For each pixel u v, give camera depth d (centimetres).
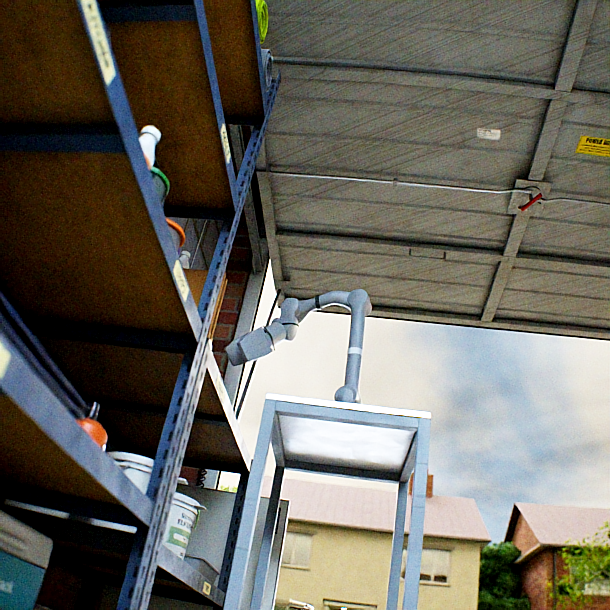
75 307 124.7
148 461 118.2
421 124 221.0
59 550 139.9
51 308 126.8
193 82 115.6
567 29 177.3
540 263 269.4
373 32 191.8
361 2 183.1
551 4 171.3
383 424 144.1
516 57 189.9
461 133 221.3
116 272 111.1
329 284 315.3
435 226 266.5
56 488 105.3
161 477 109.7
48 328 129.4
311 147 239.3
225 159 128.0
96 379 152.9
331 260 298.3
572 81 189.1
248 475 191.9
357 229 275.0
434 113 215.8
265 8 147.9
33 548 86.5
